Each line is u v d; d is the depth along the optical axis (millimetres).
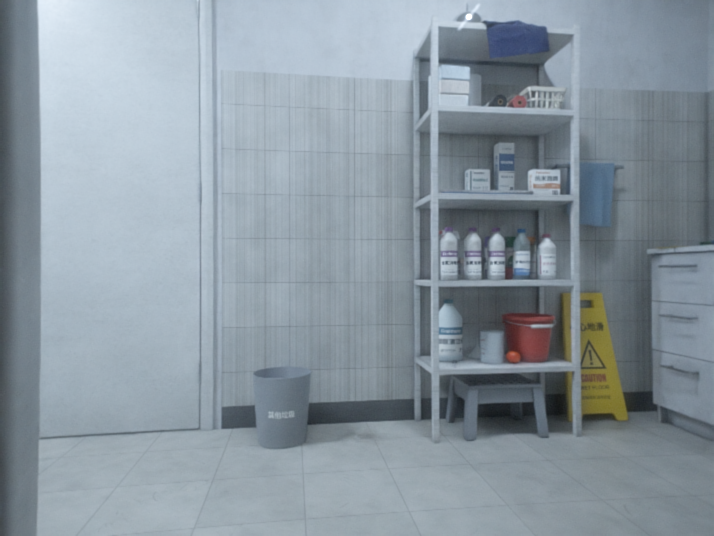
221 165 2129
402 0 2246
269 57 2161
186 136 2112
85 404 2048
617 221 2382
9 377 360
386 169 2227
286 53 2172
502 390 2002
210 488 1543
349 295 2199
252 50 2152
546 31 2002
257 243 2144
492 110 1977
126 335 2071
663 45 2424
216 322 2120
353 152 2207
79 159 2053
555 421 2222
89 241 2055
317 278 2179
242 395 2130
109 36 2074
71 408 2040
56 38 2046
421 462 1740
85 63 2060
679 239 2425
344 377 2192
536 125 2155
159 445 1929
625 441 1971
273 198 2156
